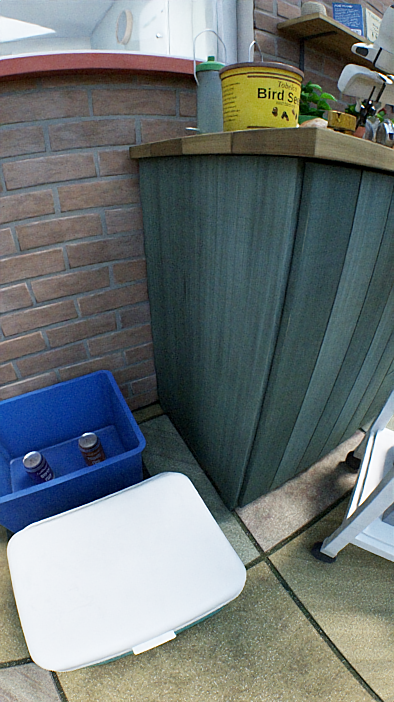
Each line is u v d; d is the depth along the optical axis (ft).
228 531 2.440
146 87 1.904
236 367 1.767
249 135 1.006
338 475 2.835
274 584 2.016
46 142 1.834
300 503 2.619
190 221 1.748
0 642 1.509
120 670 1.471
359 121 1.777
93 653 0.951
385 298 1.680
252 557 2.227
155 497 1.659
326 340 1.554
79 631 1.031
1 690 1.146
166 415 3.646
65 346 2.813
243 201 1.267
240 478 2.167
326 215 1.060
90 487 2.205
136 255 2.664
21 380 2.763
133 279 2.781
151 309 2.941
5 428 2.695
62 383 2.805
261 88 1.236
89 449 2.632
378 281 1.525
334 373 1.838
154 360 3.459
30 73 1.414
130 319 3.001
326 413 2.161
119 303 2.843
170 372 2.969
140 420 3.582
